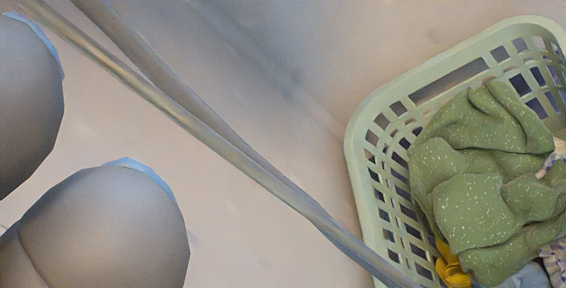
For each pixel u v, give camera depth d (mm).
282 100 1340
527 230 1187
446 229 1190
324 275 1147
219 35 1248
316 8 1281
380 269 360
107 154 838
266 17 1273
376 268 359
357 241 345
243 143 315
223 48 1236
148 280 101
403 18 1331
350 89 1420
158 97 265
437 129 1263
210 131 282
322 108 1438
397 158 1569
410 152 1280
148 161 901
